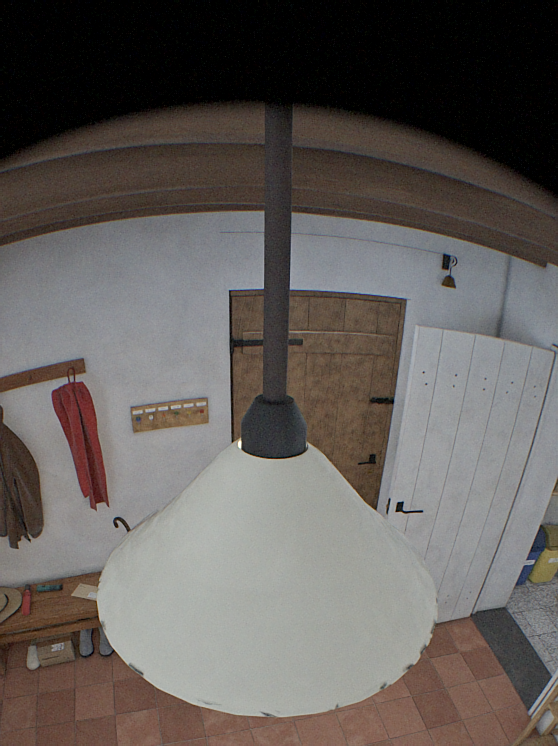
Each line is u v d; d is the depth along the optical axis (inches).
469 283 76.04
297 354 86.82
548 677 116.85
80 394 79.57
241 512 11.32
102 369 80.98
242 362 86.31
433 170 12.64
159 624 12.19
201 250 66.30
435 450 86.47
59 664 120.32
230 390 92.45
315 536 11.43
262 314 78.86
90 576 115.48
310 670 11.52
